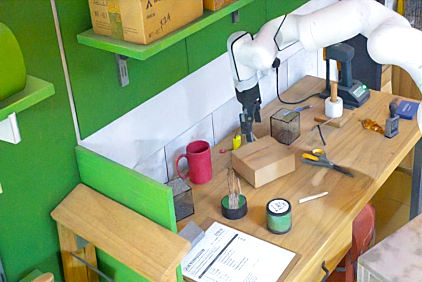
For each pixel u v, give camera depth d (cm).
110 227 138.3
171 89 178.5
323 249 149.6
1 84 99.8
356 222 198.3
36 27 134.9
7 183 137.4
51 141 145.0
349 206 161.7
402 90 310.7
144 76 166.8
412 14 317.5
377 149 185.0
